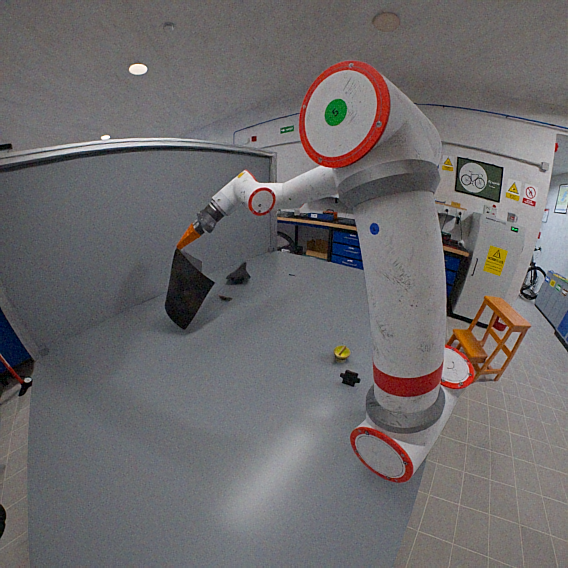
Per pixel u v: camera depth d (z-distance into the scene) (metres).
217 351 0.627
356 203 0.180
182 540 0.146
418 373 0.170
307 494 0.256
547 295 1.708
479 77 0.858
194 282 0.633
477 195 1.648
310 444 0.361
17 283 0.341
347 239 2.332
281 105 2.720
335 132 0.155
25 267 0.364
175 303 0.621
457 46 0.639
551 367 0.931
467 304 1.813
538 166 0.962
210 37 0.962
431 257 0.152
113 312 0.752
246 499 0.243
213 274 1.210
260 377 0.540
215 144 0.924
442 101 1.400
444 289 0.162
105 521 0.126
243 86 2.178
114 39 0.603
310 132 0.179
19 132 1.044
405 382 0.177
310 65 1.570
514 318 0.896
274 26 0.894
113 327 0.683
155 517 0.170
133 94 1.676
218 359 0.595
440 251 0.155
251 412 0.436
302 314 0.833
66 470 0.171
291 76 1.887
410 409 0.179
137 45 0.784
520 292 2.399
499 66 0.598
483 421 0.812
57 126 1.517
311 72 1.741
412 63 1.103
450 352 0.302
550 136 0.719
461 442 0.746
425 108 1.583
